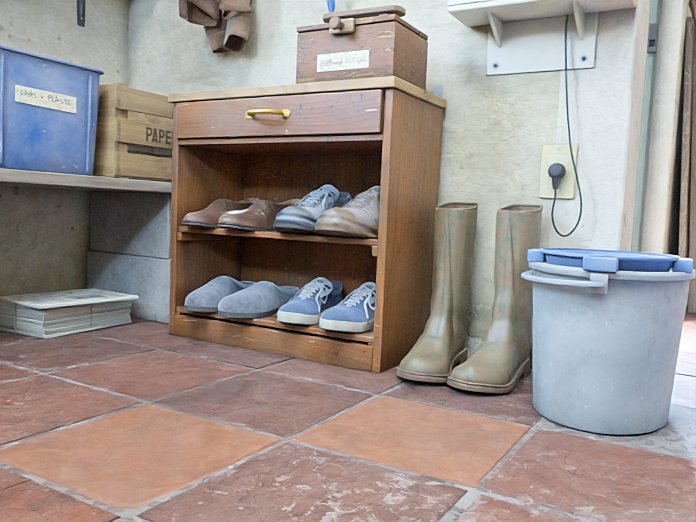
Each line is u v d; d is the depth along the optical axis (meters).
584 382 1.024
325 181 1.707
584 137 1.382
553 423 1.077
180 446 0.897
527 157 1.447
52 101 1.466
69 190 1.942
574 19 1.375
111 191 1.913
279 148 1.596
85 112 1.544
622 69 1.337
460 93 1.520
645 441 1.007
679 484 0.841
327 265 1.717
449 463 0.878
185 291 1.681
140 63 2.063
